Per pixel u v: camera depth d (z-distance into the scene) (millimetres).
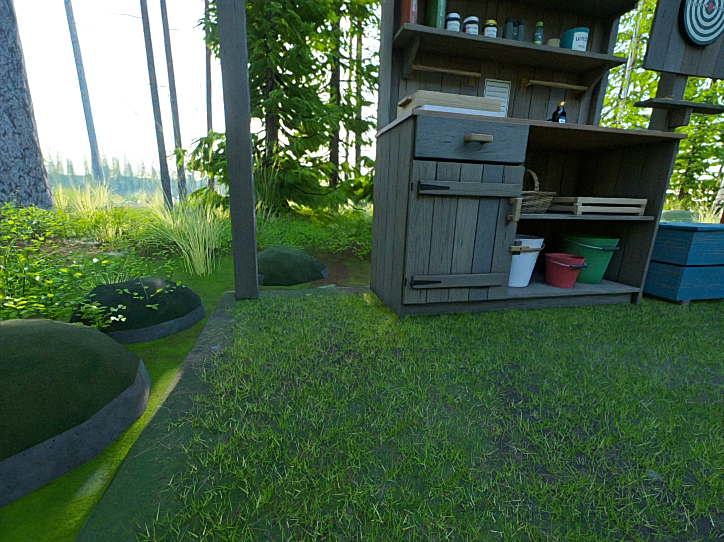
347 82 5471
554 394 836
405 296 1275
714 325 1356
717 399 841
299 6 3845
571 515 513
